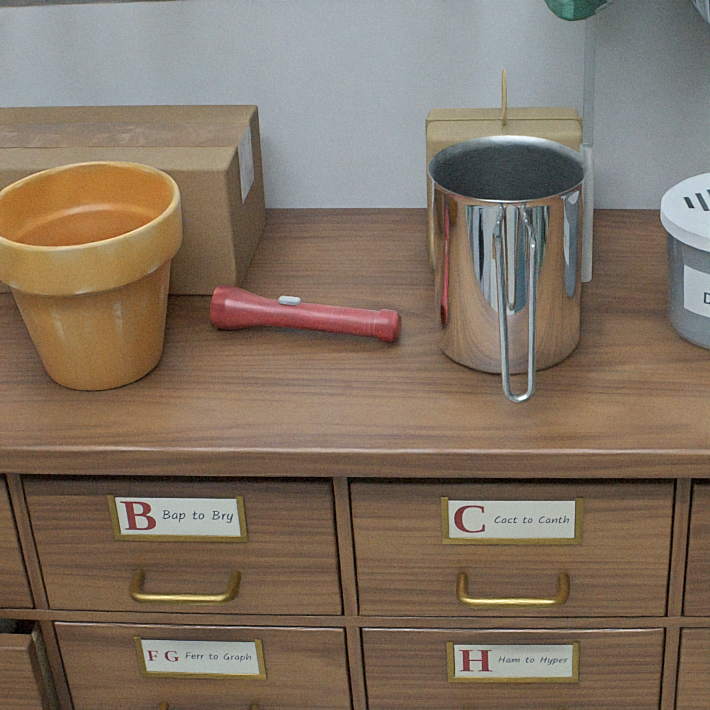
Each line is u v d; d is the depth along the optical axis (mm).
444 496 1090
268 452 1048
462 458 1056
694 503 1102
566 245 1099
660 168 1357
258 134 1276
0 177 1160
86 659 1159
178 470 1052
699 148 1348
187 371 1125
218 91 1298
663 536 1116
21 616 1136
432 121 1219
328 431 1067
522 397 1066
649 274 1270
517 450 1057
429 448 1054
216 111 1255
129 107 1262
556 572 1130
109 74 1284
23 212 1101
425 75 1301
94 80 1286
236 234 1207
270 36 1275
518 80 1308
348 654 1167
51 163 1166
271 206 1359
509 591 1137
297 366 1136
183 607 1134
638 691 1196
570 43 1292
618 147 1345
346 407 1092
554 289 1109
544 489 1090
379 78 1301
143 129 1222
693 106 1327
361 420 1079
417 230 1324
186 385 1110
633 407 1104
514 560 1122
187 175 1163
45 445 1040
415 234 1318
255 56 1284
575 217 1098
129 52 1274
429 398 1106
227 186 1170
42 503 1079
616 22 1284
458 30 1281
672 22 1286
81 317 1049
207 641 1152
